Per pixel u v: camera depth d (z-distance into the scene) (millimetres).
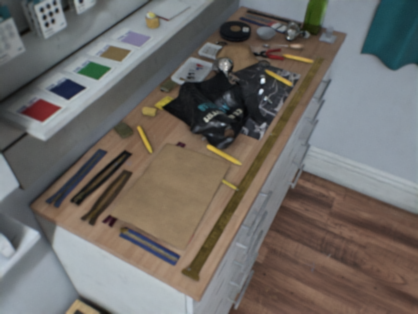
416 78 1616
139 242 896
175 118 1206
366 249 1919
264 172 1061
